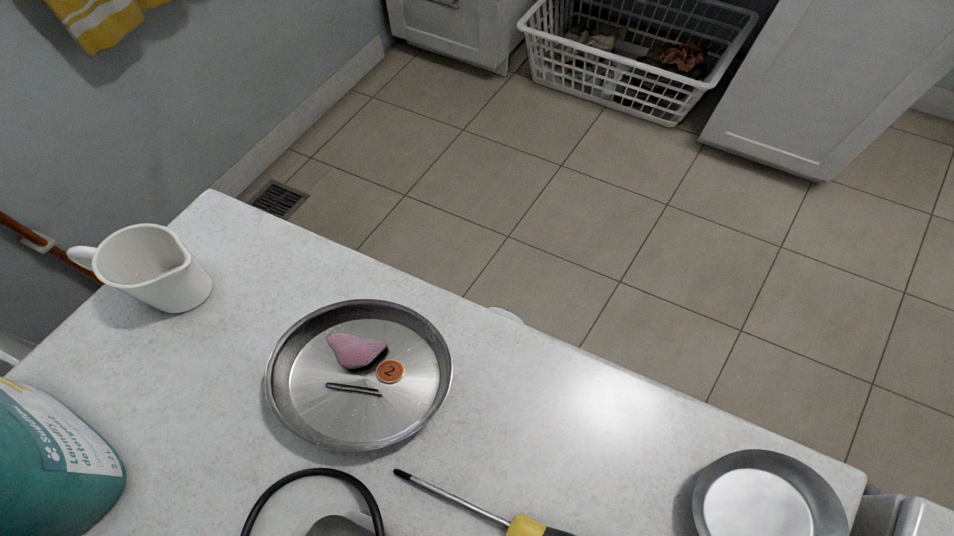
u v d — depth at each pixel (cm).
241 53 149.8
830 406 145.3
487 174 180.9
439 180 180.0
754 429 50.5
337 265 58.7
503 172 181.3
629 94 190.4
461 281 163.2
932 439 141.1
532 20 179.3
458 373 53.2
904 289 160.8
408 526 47.1
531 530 44.7
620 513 47.4
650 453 49.6
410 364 52.5
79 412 51.8
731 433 50.4
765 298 159.8
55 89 113.7
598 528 46.9
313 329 53.1
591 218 172.8
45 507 40.1
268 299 57.0
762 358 151.5
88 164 128.8
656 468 49.0
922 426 142.7
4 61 103.4
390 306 52.4
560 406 51.7
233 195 176.0
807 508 46.4
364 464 49.4
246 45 149.8
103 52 118.0
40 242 121.9
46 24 106.1
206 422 51.2
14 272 127.3
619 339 154.4
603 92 187.9
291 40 163.1
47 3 96.6
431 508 47.7
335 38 179.3
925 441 140.9
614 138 187.5
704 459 49.4
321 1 165.0
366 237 170.3
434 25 185.2
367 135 189.0
